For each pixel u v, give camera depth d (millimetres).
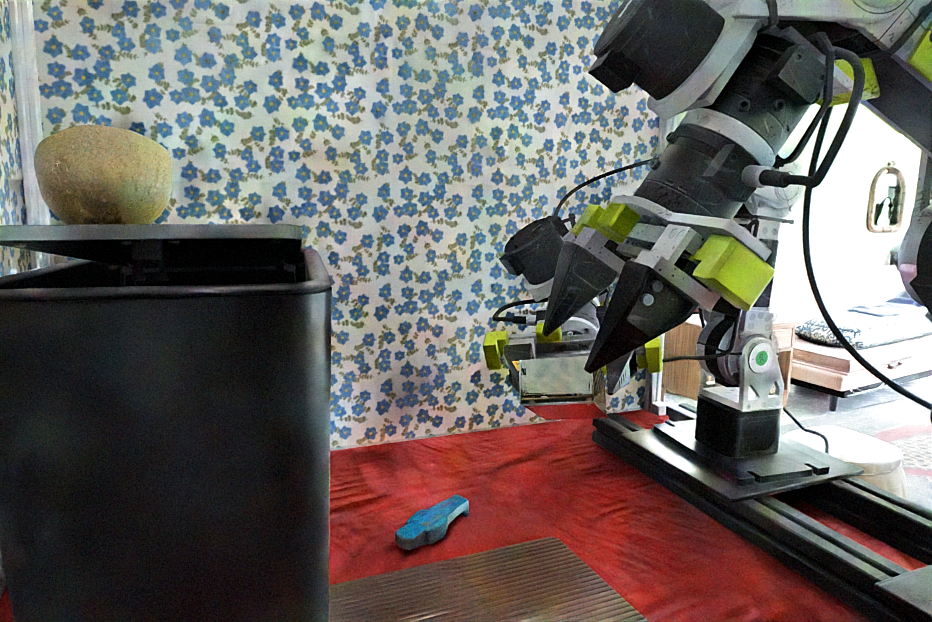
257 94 806
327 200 859
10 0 681
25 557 268
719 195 344
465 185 926
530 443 949
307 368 283
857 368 3448
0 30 653
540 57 936
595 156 995
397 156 883
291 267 435
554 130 963
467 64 898
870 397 3968
